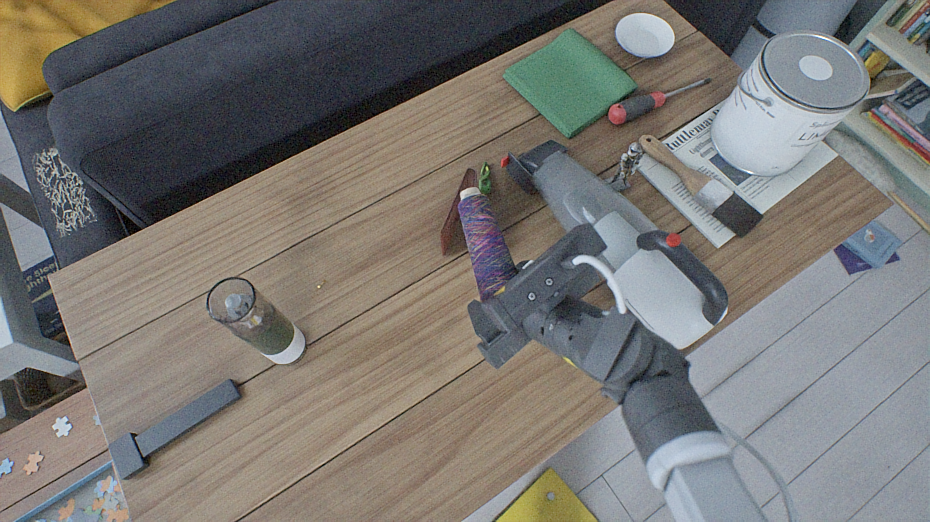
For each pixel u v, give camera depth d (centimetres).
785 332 151.7
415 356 70.6
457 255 77.1
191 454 65.0
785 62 71.8
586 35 96.2
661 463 33.8
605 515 131.0
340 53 88.0
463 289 74.8
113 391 68.1
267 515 62.3
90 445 94.2
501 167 83.7
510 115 88.1
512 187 82.1
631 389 38.8
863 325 153.0
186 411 65.9
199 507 62.5
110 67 86.3
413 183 82.2
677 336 64.6
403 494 63.5
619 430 139.6
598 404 68.3
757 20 177.1
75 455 93.4
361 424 66.8
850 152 170.6
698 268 60.3
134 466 62.9
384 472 64.5
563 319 46.8
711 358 148.2
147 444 64.2
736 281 75.9
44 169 98.7
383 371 69.7
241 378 69.0
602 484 134.0
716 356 148.5
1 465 92.4
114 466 64.3
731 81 92.0
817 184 83.2
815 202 81.8
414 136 86.0
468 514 62.7
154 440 64.4
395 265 76.2
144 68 81.2
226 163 92.6
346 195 81.1
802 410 142.5
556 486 132.5
